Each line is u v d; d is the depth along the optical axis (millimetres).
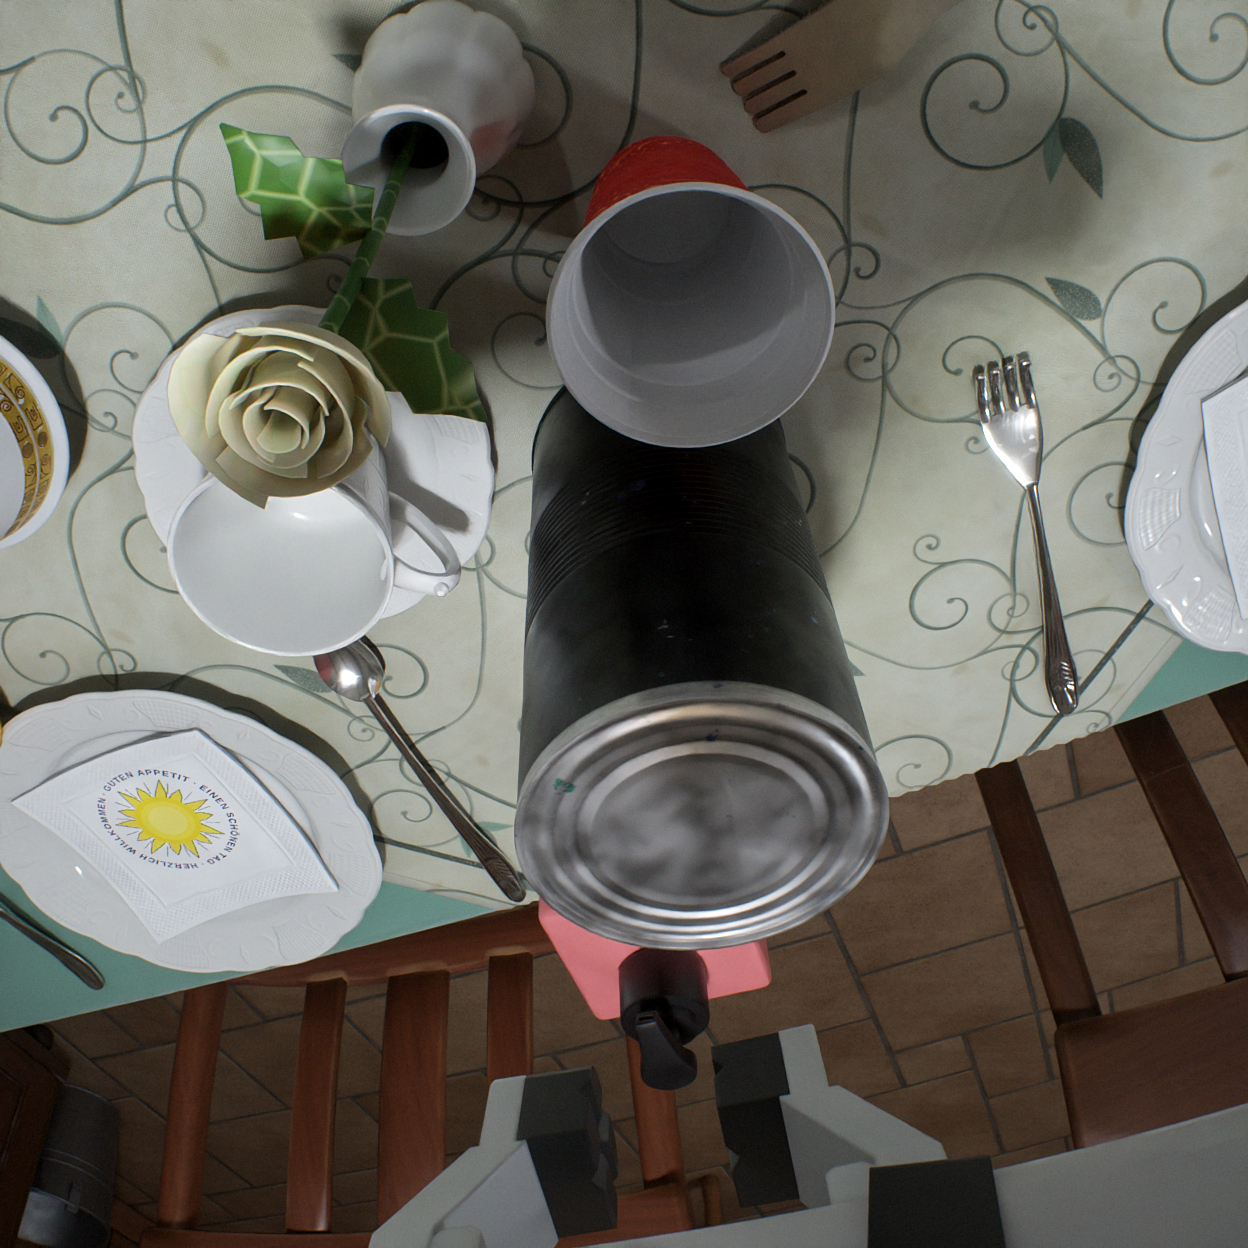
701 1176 2382
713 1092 2162
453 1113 2182
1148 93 383
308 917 617
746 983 477
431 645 525
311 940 624
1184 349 446
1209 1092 563
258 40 364
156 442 436
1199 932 1935
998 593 519
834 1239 105
